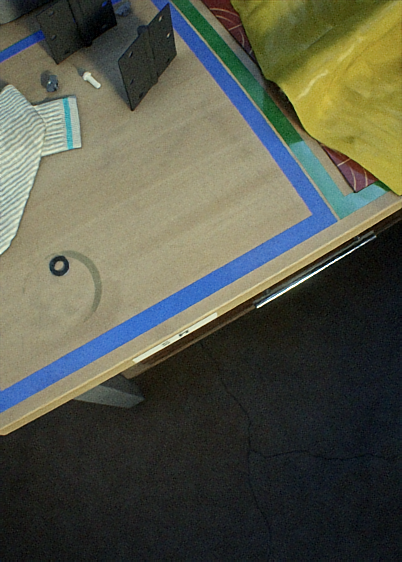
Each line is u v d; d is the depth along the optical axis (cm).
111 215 52.4
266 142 53.5
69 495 115.1
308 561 107.8
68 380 48.4
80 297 50.4
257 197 52.0
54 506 114.5
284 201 51.7
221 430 117.4
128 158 54.0
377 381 117.9
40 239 52.2
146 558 110.2
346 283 124.5
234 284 49.9
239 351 121.9
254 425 117.2
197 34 57.9
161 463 116.2
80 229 52.2
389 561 106.2
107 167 53.9
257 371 120.4
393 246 126.2
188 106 55.3
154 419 118.9
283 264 50.1
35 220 52.8
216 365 121.4
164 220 51.9
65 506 114.4
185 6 59.3
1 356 49.3
